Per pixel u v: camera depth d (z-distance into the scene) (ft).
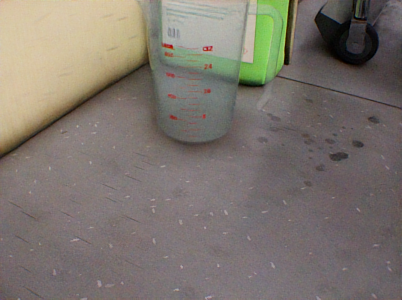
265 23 1.946
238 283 1.175
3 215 1.370
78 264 1.217
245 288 1.161
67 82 1.826
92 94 1.999
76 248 1.267
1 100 1.534
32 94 1.666
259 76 2.083
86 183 1.517
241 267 1.222
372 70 2.351
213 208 1.424
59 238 1.298
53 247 1.266
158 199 1.456
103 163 1.613
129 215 1.390
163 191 1.489
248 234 1.329
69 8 1.700
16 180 1.521
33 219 1.361
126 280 1.177
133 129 1.806
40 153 1.659
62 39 1.722
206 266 1.224
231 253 1.265
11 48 1.503
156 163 1.618
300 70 2.312
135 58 2.215
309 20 3.034
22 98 1.625
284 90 2.114
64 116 1.889
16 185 1.498
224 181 1.538
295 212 1.410
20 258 1.224
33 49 1.600
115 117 1.884
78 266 1.211
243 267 1.222
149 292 1.146
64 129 1.802
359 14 2.227
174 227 1.350
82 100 1.948
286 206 1.434
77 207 1.414
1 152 1.603
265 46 2.012
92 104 1.978
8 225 1.333
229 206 1.432
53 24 1.651
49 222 1.353
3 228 1.321
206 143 1.729
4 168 1.577
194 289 1.157
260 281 1.181
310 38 2.726
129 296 1.133
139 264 1.226
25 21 1.521
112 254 1.253
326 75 2.271
